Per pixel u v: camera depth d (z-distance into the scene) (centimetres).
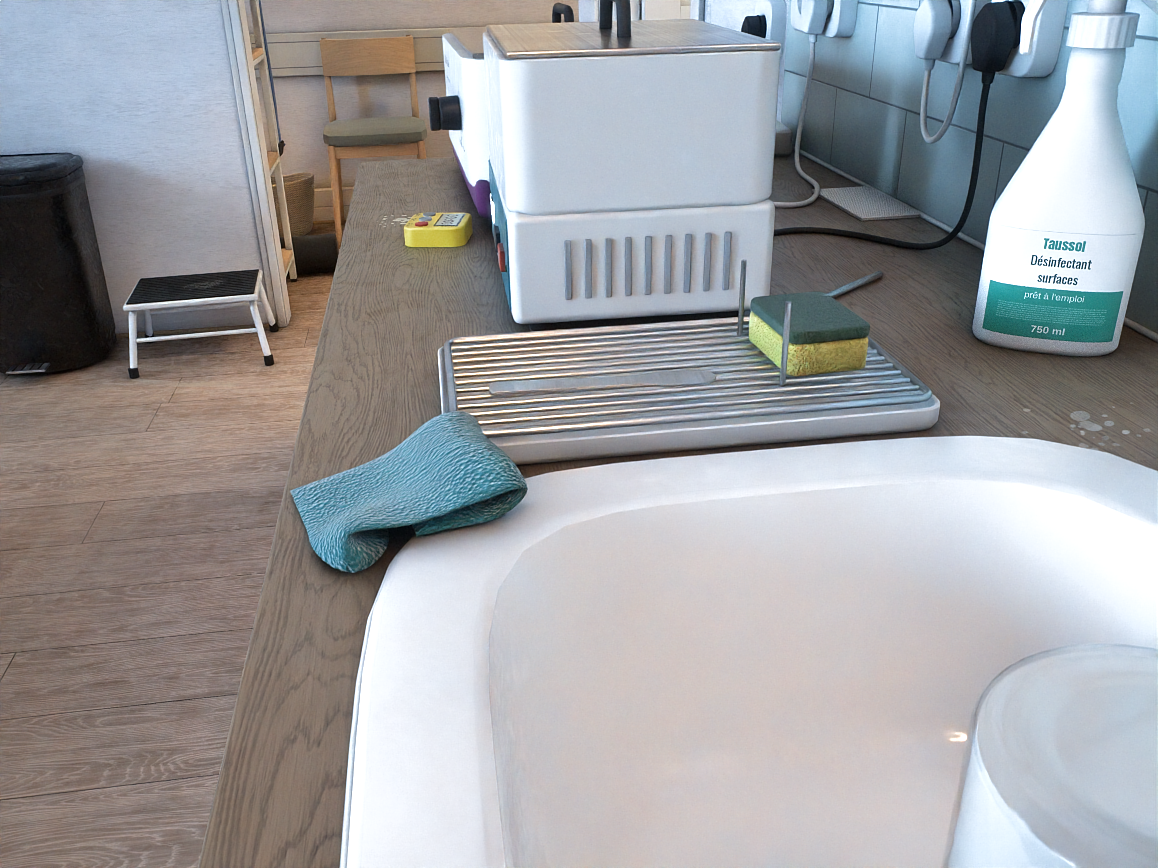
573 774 52.7
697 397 61.3
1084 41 64.2
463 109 104.0
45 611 200.4
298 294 381.3
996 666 56.5
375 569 48.8
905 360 71.3
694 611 54.8
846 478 54.2
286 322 349.0
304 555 50.0
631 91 69.7
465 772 35.4
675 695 55.6
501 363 66.7
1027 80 87.1
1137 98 73.9
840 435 60.1
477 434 54.8
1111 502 51.5
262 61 360.0
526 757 48.2
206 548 220.3
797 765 55.9
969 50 92.5
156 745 165.9
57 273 301.7
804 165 133.1
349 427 63.3
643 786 54.4
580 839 51.1
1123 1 63.3
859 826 52.7
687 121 71.1
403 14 450.1
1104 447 58.6
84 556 218.5
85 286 310.2
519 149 70.8
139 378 309.3
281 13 443.0
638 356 67.8
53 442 269.9
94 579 210.3
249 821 34.8
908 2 106.9
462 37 122.4
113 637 192.3
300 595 46.9
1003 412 63.2
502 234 79.4
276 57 448.4
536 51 68.3
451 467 51.8
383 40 442.2
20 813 153.3
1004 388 66.5
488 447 52.8
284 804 35.5
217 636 191.9
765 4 147.2
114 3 300.4
